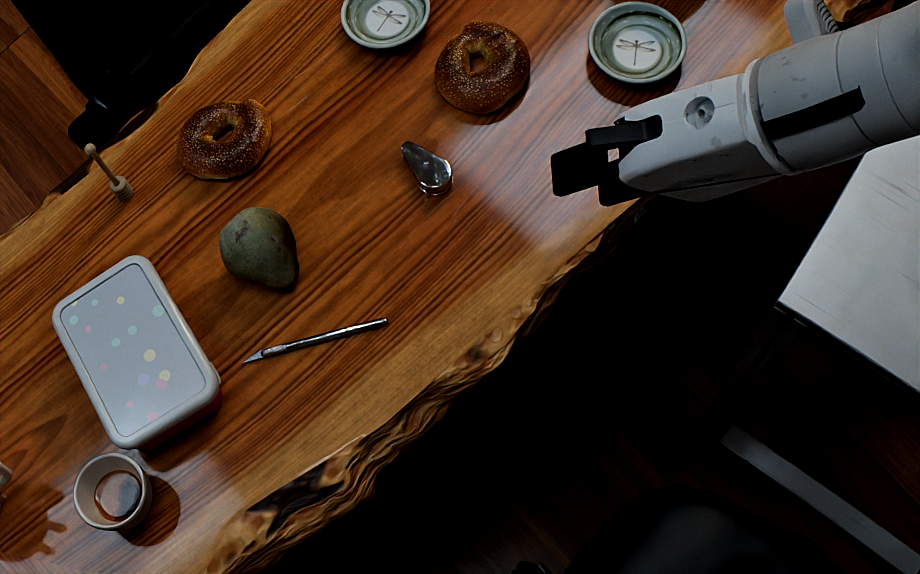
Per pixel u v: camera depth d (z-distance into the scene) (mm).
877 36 428
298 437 919
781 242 1395
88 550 979
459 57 937
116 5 1188
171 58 1260
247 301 988
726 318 1406
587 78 893
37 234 1133
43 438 1044
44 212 1139
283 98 1044
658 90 855
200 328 1003
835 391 1292
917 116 419
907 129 430
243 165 1019
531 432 1503
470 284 888
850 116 450
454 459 1548
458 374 872
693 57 847
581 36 908
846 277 820
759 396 1348
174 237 1051
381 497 1584
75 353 990
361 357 916
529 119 909
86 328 997
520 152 904
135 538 961
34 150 2153
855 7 790
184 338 941
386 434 893
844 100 447
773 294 1380
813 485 1166
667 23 854
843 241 830
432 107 961
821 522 1171
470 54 947
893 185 818
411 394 882
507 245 883
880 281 802
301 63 1048
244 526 918
